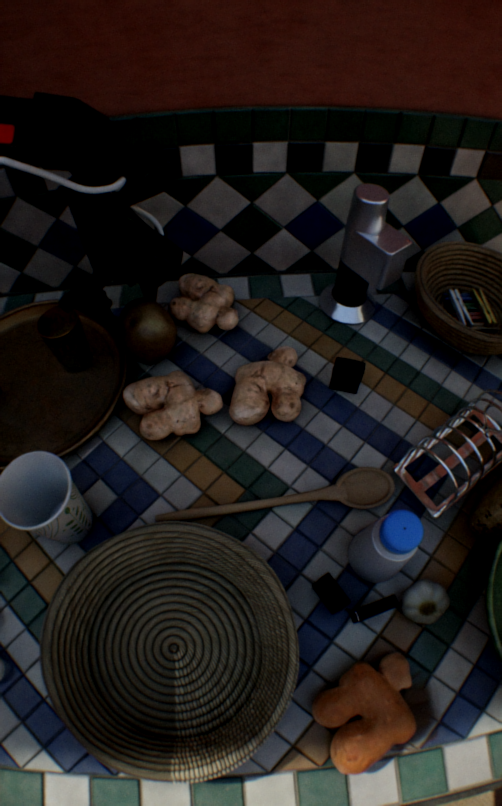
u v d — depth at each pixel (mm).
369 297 660
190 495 510
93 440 546
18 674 393
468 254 657
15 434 546
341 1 419
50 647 365
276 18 435
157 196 627
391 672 378
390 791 339
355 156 592
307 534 486
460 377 603
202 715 375
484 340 549
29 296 684
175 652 408
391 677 376
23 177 568
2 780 331
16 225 634
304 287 692
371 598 447
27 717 371
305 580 458
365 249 541
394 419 565
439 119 543
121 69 469
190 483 518
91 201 433
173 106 519
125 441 547
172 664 399
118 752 322
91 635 412
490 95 515
